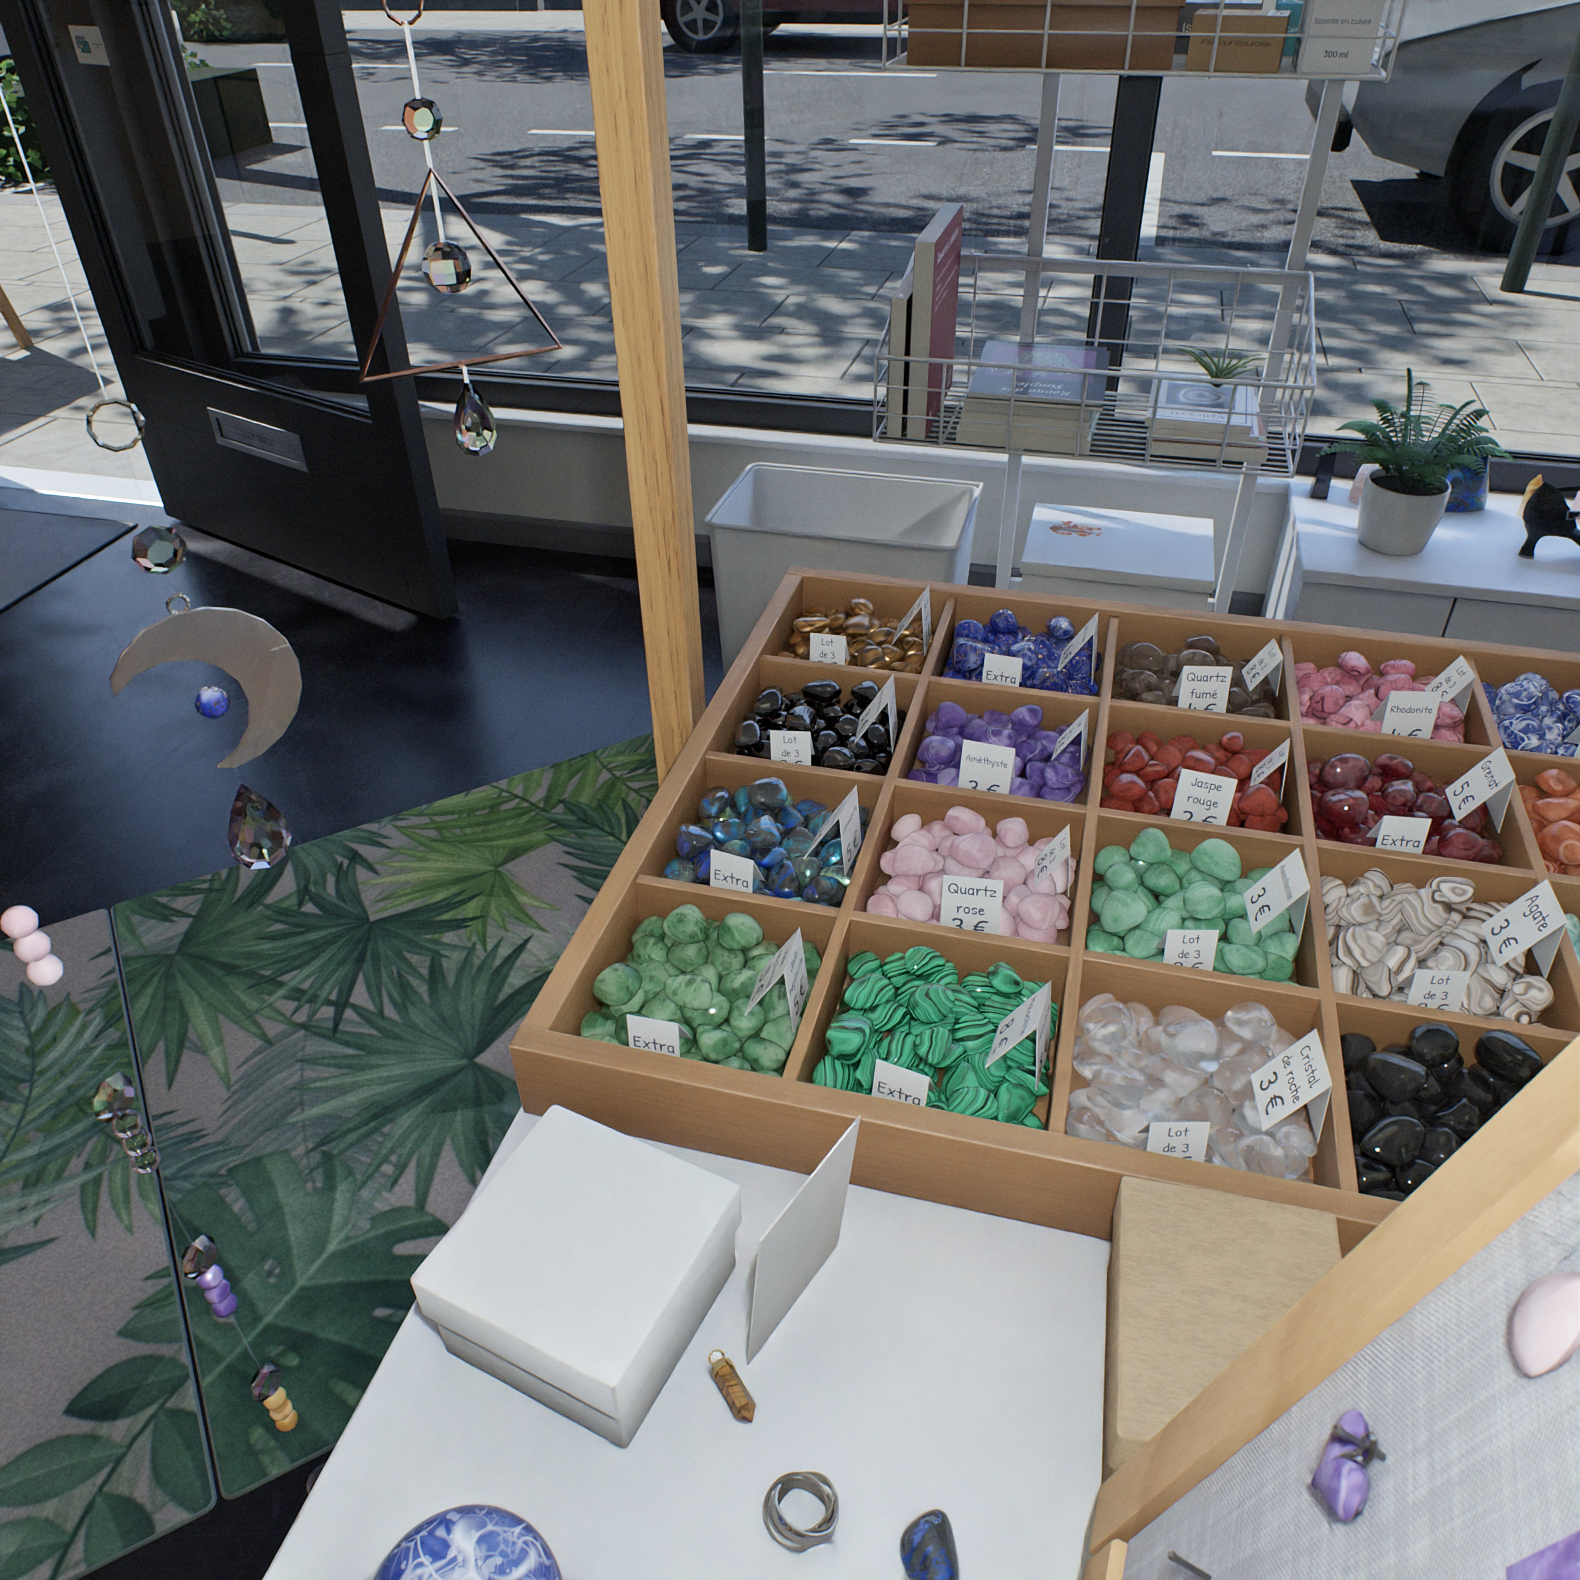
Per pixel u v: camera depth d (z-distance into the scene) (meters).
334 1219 1.353
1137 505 2.324
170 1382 1.206
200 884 1.812
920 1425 0.400
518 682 2.266
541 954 1.685
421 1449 0.396
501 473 2.646
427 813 1.945
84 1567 1.071
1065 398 1.781
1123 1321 0.374
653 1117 0.482
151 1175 1.401
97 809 1.969
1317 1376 0.242
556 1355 0.373
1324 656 0.739
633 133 0.547
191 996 1.629
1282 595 2.123
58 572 2.649
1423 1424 0.201
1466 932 0.541
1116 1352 0.370
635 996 0.522
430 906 1.767
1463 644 0.718
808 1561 0.368
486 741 2.112
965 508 2.223
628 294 0.591
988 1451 0.393
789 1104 0.455
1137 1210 0.405
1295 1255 0.391
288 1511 1.111
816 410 2.422
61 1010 1.611
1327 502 2.125
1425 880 0.574
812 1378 0.413
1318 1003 0.501
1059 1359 0.417
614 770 2.032
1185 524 2.110
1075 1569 0.365
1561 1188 0.191
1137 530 2.093
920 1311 0.432
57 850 1.886
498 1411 0.405
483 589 2.567
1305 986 0.530
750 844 0.585
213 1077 1.517
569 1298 0.388
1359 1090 0.474
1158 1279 0.385
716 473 2.514
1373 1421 0.217
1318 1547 0.217
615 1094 0.479
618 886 0.555
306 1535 0.375
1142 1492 0.299
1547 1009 0.524
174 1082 1.512
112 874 1.838
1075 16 1.504
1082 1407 0.404
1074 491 2.340
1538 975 0.539
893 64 1.607
